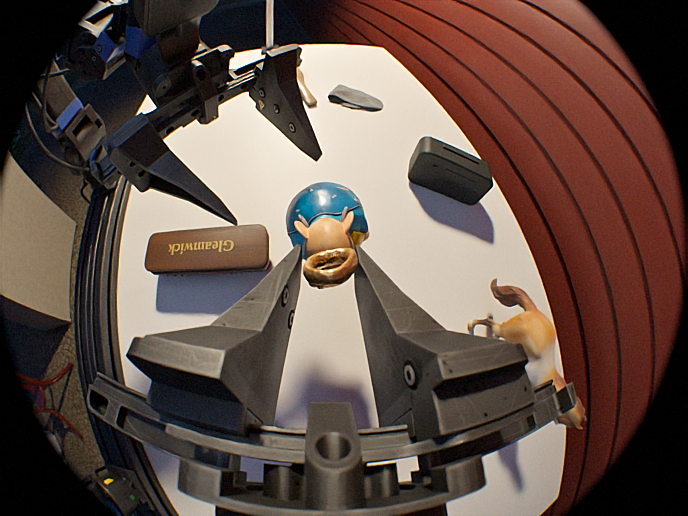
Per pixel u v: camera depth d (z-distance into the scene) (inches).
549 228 16.38
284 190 13.53
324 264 3.90
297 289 4.06
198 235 10.04
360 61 22.19
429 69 25.63
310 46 23.15
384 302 3.00
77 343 6.56
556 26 6.42
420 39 24.08
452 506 6.95
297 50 4.74
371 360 3.49
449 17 16.98
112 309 8.83
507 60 13.75
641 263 6.63
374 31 33.76
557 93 10.62
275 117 5.94
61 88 3.20
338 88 17.70
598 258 11.20
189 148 14.16
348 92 17.85
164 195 12.47
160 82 3.22
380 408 3.07
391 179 14.85
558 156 13.23
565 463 9.28
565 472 8.47
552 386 2.11
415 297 12.00
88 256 8.57
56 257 26.79
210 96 4.29
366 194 14.11
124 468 4.41
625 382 6.22
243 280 11.24
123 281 10.01
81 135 6.09
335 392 9.75
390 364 2.70
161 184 4.91
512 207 20.36
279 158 14.46
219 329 2.24
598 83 6.11
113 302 9.07
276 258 11.90
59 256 28.06
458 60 20.11
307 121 5.36
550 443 8.43
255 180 13.59
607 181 9.08
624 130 5.70
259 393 2.39
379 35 32.88
